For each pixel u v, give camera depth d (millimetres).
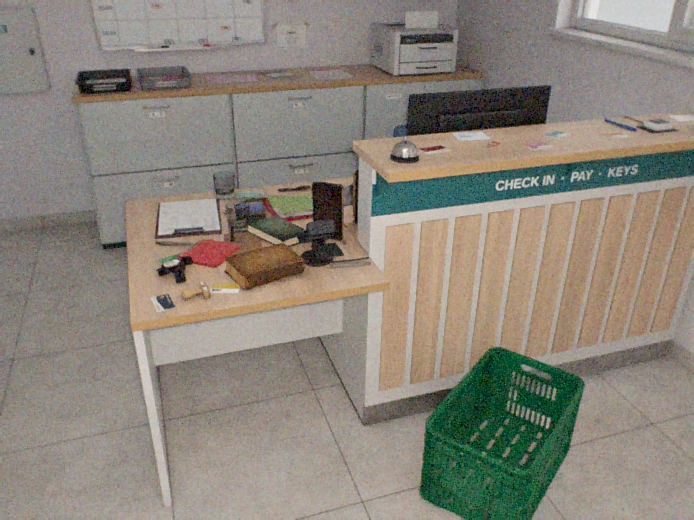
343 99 3676
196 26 3682
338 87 3634
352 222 2257
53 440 2288
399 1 4018
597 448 2284
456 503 1997
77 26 3497
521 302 2326
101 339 2858
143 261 1972
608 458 2241
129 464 2189
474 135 2029
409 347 2259
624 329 2603
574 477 2160
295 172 3783
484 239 2148
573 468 2197
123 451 2244
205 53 3779
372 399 2316
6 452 2233
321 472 2167
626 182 2234
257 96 3505
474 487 1922
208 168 3600
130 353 2765
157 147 3453
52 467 2173
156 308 1723
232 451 2250
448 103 2076
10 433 2318
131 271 1913
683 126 2162
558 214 2192
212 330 2279
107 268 3460
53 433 2320
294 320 2377
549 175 2108
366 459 2223
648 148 1968
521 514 1893
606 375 2666
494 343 2377
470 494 1944
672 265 2506
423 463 2022
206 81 3563
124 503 2040
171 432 2332
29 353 2757
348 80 3656
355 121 3763
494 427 2354
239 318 2293
